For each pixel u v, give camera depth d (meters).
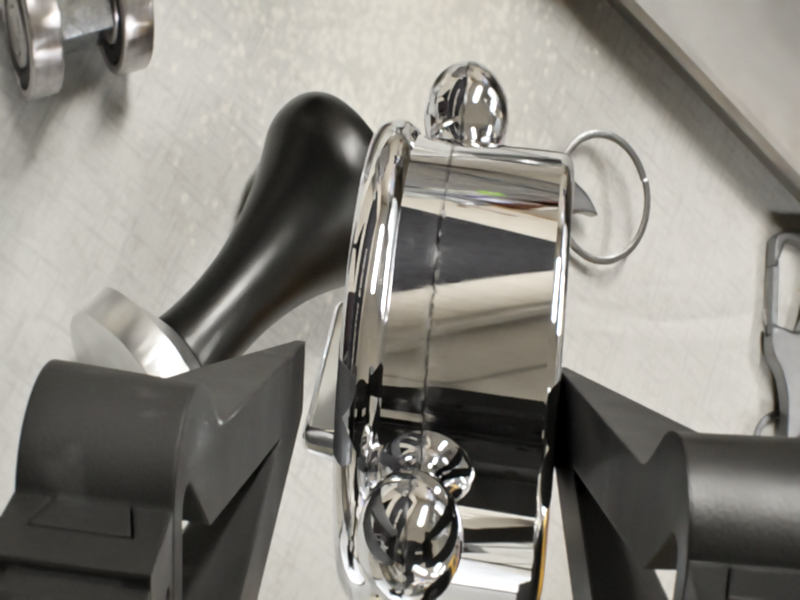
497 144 0.233
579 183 0.433
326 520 0.379
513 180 0.220
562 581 0.414
